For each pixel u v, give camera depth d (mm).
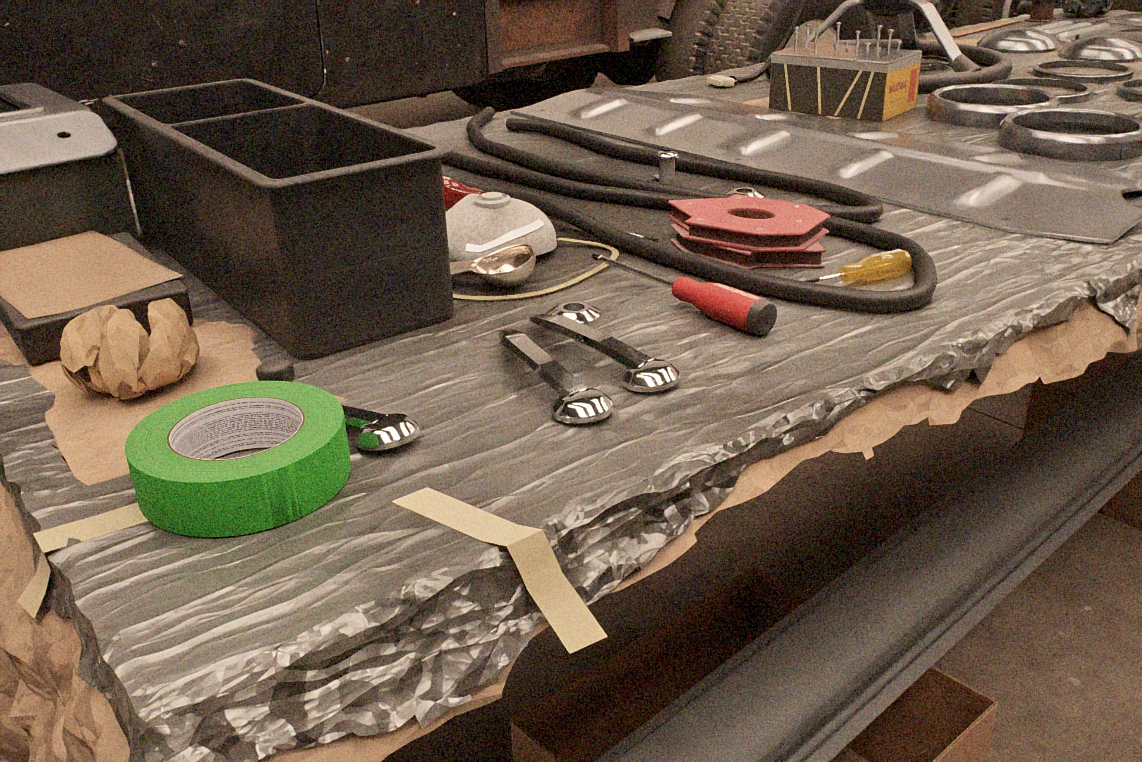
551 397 722
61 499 622
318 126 976
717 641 1499
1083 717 1512
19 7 2323
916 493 2061
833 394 712
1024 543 1492
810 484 2104
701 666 1492
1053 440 1666
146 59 2532
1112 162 1221
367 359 790
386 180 775
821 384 727
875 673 1259
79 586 544
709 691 1184
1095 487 1637
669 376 722
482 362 779
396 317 821
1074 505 1592
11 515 665
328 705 509
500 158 1335
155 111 1066
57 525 597
